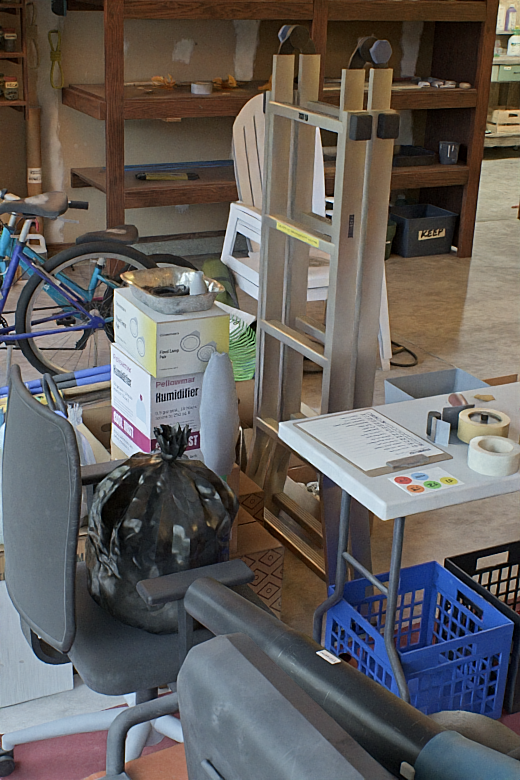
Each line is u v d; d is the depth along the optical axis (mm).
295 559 3586
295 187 3156
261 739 1094
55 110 6276
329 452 2546
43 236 6398
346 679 1487
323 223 3092
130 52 6358
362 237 2891
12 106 6047
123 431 2947
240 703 1136
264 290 3233
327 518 3111
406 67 7209
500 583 3497
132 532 2319
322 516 3120
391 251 7213
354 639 2812
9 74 6096
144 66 6422
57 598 2179
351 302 2923
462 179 6942
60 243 6558
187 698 1214
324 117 2818
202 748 1198
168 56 6467
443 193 7352
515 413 2801
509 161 10483
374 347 3010
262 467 3481
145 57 6407
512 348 5565
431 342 5603
